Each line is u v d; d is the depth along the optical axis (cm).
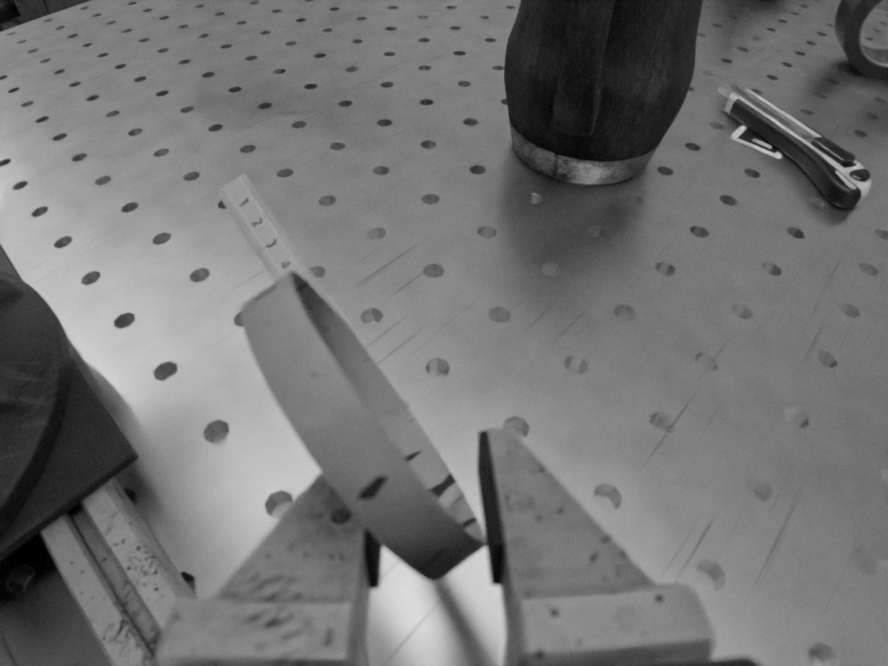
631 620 7.8
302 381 9.5
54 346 22.3
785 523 22.0
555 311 30.0
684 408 25.9
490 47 54.3
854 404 25.9
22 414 20.0
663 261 32.8
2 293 23.7
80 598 17.1
